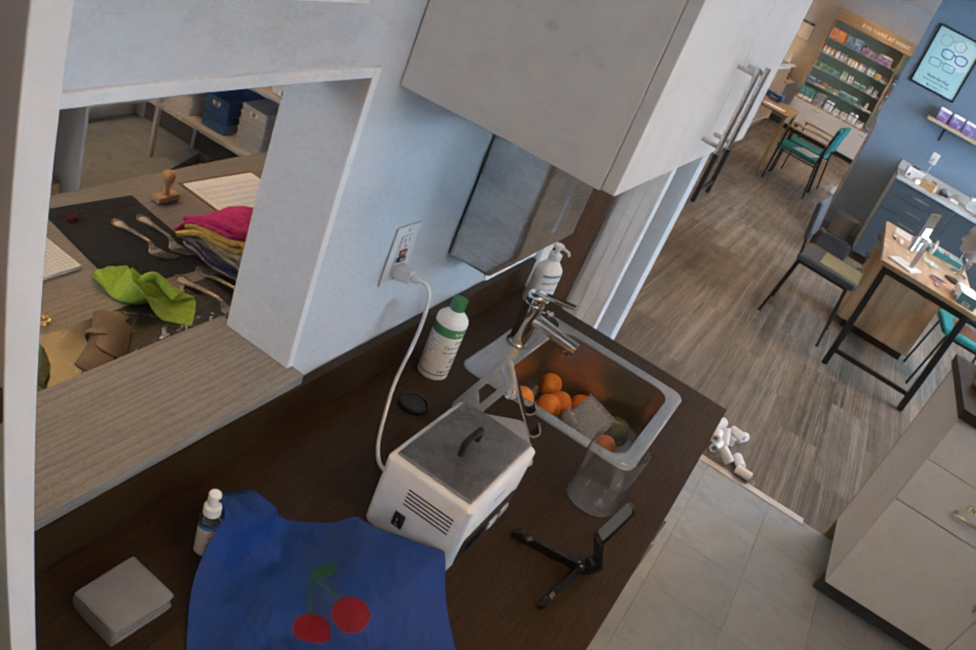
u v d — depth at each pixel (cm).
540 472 141.4
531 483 138.0
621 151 92.8
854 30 1203.0
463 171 136.7
